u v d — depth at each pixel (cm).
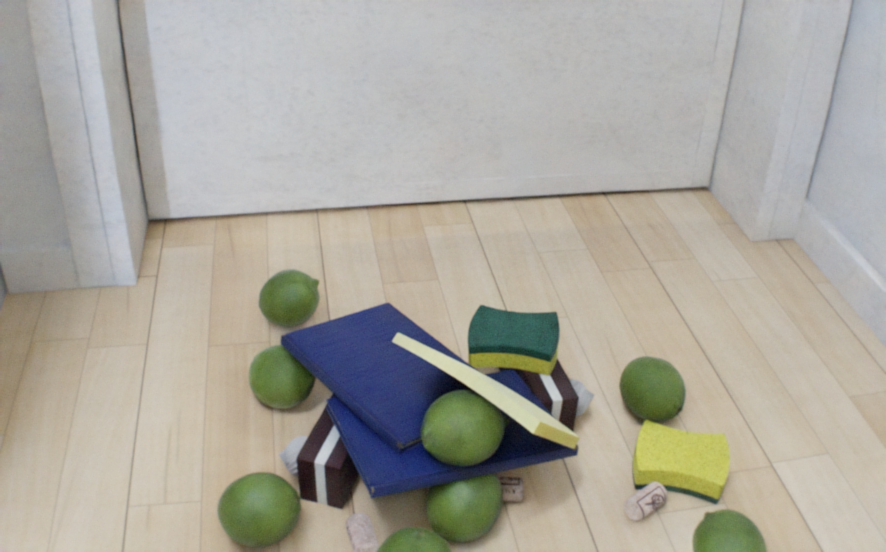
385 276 110.7
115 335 99.2
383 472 73.5
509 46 114.3
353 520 76.4
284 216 121.6
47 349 96.5
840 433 89.7
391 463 74.6
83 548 74.5
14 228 101.5
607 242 119.0
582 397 88.1
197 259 112.4
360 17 108.7
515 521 79.7
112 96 98.1
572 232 120.8
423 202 125.9
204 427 87.9
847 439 89.0
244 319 102.6
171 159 114.4
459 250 116.1
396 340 77.5
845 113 108.8
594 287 110.3
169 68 107.8
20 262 102.6
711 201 129.4
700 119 125.1
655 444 84.3
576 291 109.5
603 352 100.0
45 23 88.1
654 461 82.4
